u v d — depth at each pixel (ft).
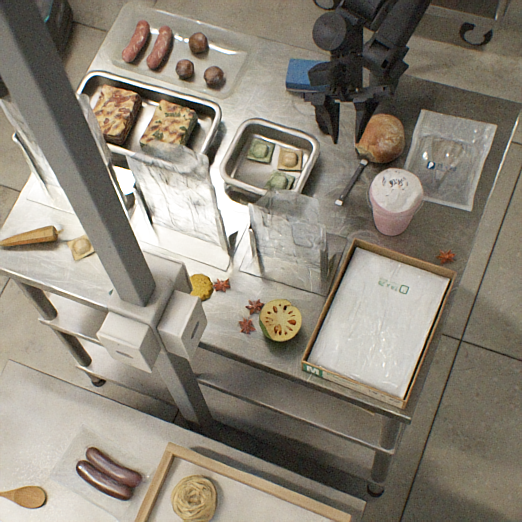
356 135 5.353
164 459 6.000
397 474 7.994
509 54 9.540
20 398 6.603
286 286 5.765
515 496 7.809
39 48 2.845
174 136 6.156
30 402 6.581
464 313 8.496
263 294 5.763
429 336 5.510
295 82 6.249
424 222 5.822
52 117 3.076
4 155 9.838
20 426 6.518
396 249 5.772
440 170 5.776
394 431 5.933
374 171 6.012
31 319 9.025
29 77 2.880
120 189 5.888
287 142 6.149
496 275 8.605
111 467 6.217
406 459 8.035
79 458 6.371
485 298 8.528
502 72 9.466
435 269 5.557
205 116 6.333
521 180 8.959
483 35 9.413
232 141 6.087
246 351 5.626
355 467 7.508
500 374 8.231
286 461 8.155
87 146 3.386
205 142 6.110
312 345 5.556
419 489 7.922
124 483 6.189
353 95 5.349
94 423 6.458
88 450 6.293
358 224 5.874
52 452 6.413
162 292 4.665
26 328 8.993
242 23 10.137
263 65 6.456
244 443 8.266
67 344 7.594
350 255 5.718
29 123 3.190
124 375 8.075
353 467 7.510
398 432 6.034
